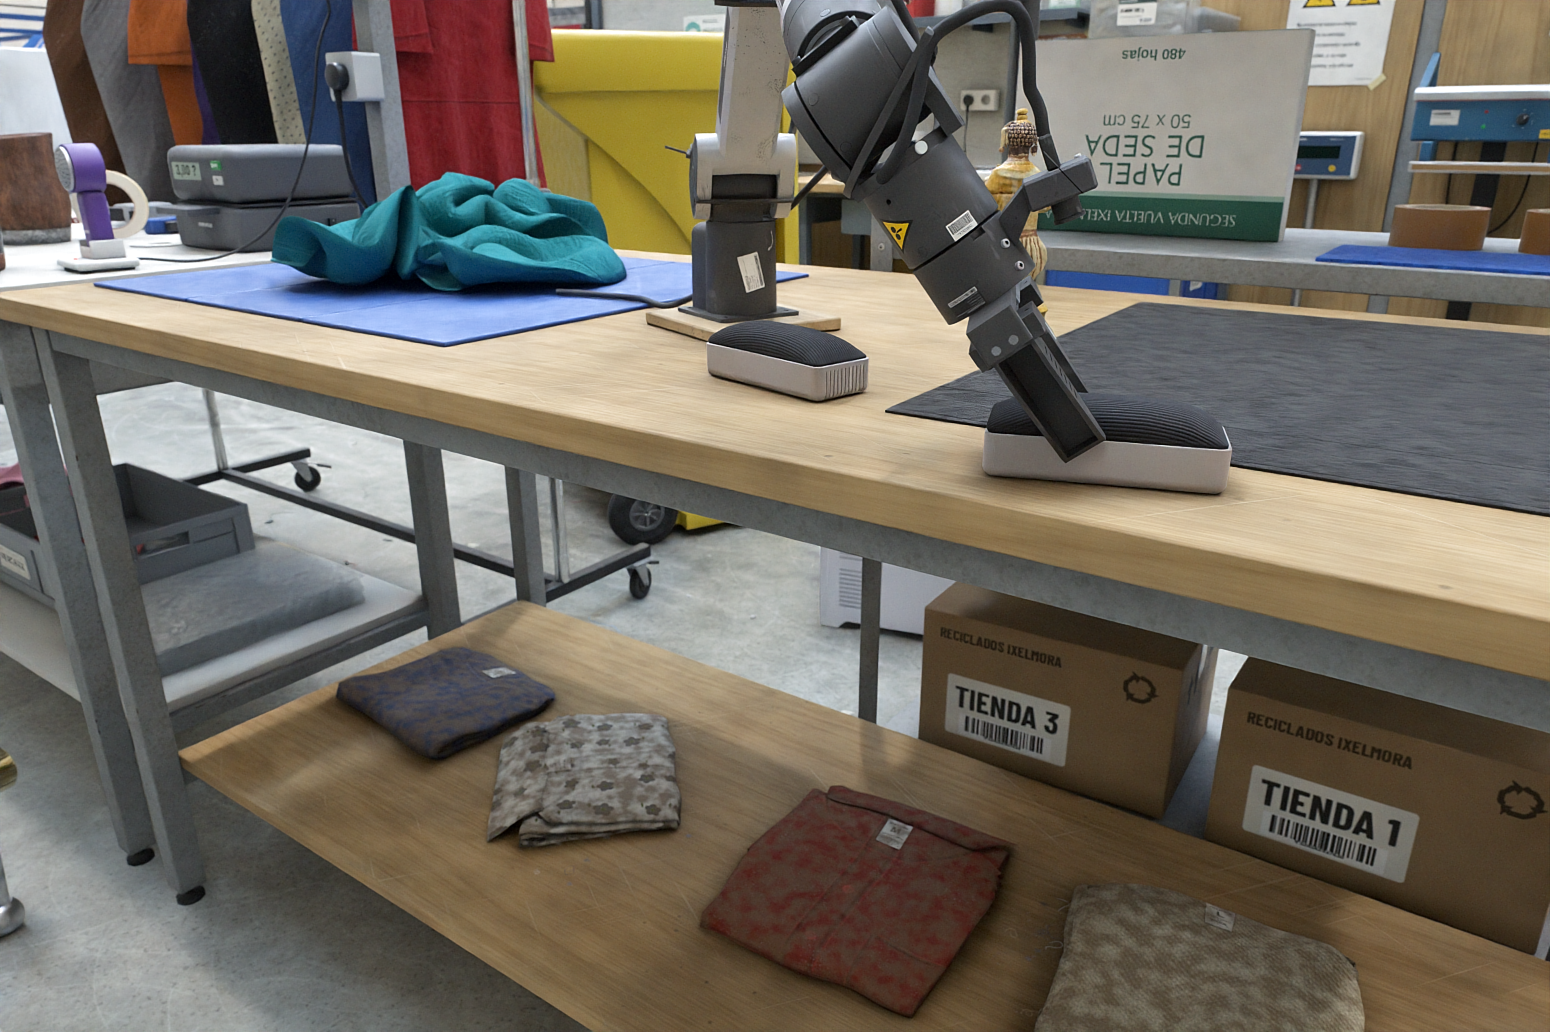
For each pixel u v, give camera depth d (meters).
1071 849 1.332
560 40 2.433
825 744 1.559
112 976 1.456
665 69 2.567
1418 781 1.345
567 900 1.245
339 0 1.986
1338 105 3.399
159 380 1.584
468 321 1.068
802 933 1.159
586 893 1.257
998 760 1.708
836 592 2.435
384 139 1.682
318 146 1.759
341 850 1.332
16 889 1.622
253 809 1.432
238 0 2.123
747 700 1.679
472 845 1.341
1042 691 1.628
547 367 0.887
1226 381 0.827
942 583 2.326
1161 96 1.417
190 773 1.551
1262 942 1.120
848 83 0.544
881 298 1.241
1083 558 0.545
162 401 4.509
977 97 3.987
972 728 1.717
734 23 0.836
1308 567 0.483
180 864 1.561
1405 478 0.599
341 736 1.581
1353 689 1.447
